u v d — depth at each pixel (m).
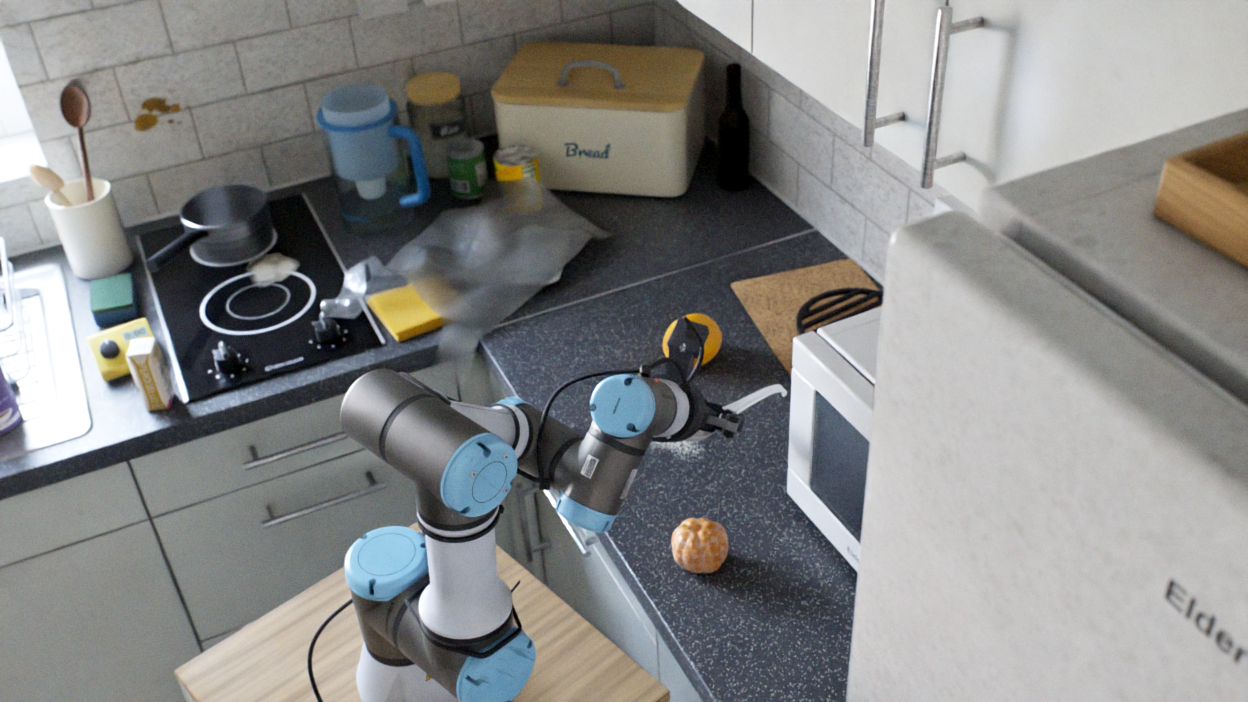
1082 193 0.688
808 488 1.499
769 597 1.442
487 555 1.149
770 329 1.855
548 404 1.305
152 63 2.074
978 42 1.056
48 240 2.160
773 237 2.066
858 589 0.852
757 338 1.844
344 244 2.118
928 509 0.730
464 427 1.085
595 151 2.152
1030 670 0.680
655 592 1.457
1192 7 0.841
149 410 1.778
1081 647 0.630
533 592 1.499
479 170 2.196
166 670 2.045
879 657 0.852
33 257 2.137
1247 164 0.669
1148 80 0.896
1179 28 0.856
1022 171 1.053
